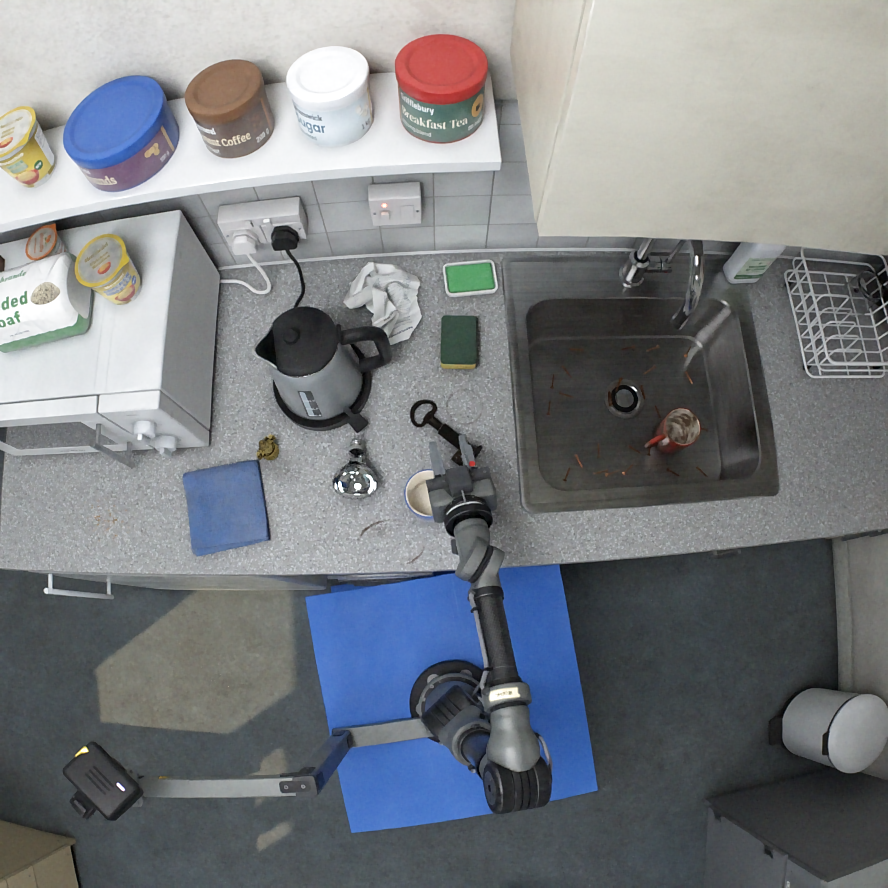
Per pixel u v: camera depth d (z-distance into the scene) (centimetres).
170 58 75.7
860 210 64.4
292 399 115.7
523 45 69.7
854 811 142.5
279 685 200.8
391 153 80.3
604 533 121.1
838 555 204.6
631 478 140.7
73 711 196.9
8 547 120.2
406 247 131.9
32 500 122.6
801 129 52.0
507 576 136.3
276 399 124.8
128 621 204.9
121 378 100.0
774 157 56.9
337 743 107.7
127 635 203.8
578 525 121.5
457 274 131.4
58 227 109.7
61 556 120.0
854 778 170.7
